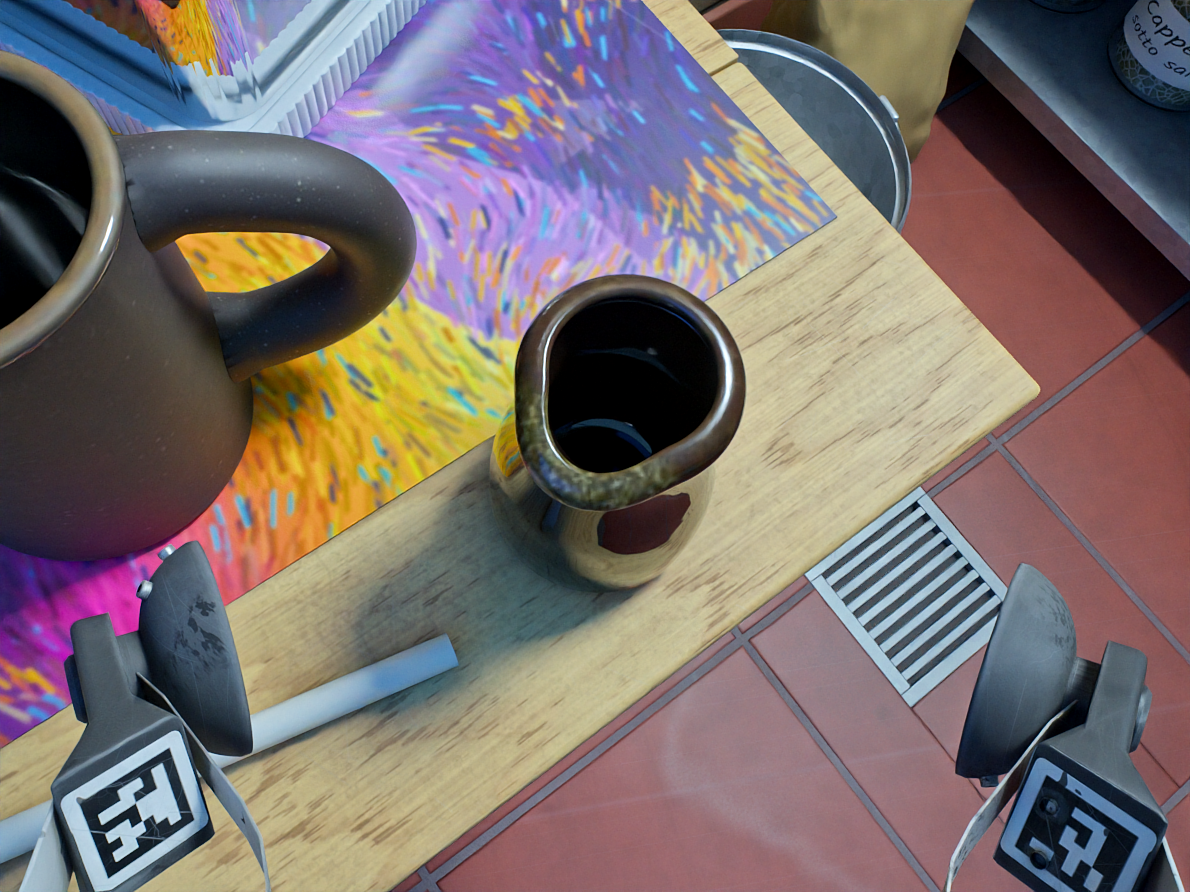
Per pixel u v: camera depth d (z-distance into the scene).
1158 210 0.965
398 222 0.246
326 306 0.270
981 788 0.872
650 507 0.239
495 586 0.290
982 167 1.115
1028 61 1.018
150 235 0.209
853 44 0.873
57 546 0.264
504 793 0.270
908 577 0.948
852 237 0.345
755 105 0.362
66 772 0.142
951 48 0.950
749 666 0.891
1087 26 1.042
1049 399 1.018
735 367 0.222
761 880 0.828
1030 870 0.155
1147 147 0.992
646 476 0.211
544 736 0.276
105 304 0.199
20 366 0.189
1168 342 1.055
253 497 0.292
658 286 0.227
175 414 0.244
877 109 0.847
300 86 0.324
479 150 0.342
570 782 0.842
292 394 0.304
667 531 0.255
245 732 0.172
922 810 0.860
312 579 0.286
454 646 0.283
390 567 0.289
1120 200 0.990
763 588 0.297
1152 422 1.018
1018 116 1.146
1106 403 1.021
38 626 0.273
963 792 0.869
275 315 0.272
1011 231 1.087
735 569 0.298
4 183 0.245
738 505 0.306
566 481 0.211
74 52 0.326
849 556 0.950
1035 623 0.169
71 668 0.170
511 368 0.314
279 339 0.273
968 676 0.906
